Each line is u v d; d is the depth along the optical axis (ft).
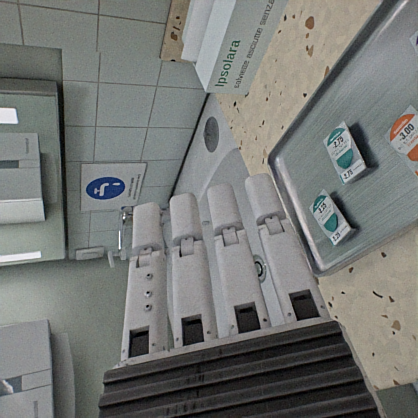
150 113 2.208
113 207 2.952
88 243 3.362
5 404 2.408
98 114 2.104
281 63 1.299
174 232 0.543
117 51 1.799
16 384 2.816
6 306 3.134
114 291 3.488
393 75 0.870
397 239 0.907
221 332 3.247
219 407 0.298
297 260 0.446
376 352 0.995
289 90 1.268
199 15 1.366
